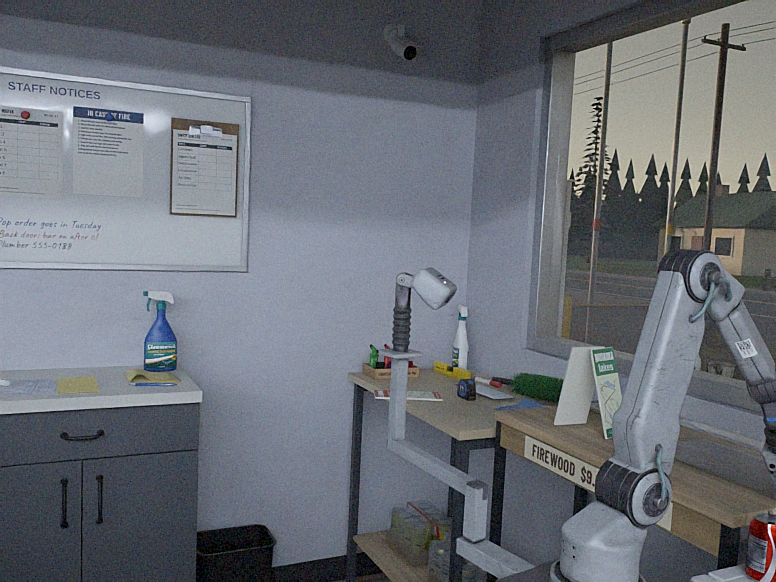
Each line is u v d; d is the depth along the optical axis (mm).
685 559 1977
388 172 2807
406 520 2643
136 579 2154
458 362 2854
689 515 1422
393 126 2796
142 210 2423
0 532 1982
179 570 2207
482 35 2908
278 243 2648
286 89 2602
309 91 2639
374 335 2854
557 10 2480
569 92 2586
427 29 2816
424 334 2951
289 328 2700
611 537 907
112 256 2397
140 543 2148
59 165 2301
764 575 1219
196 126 2446
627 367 2211
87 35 2308
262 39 2547
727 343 1006
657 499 914
